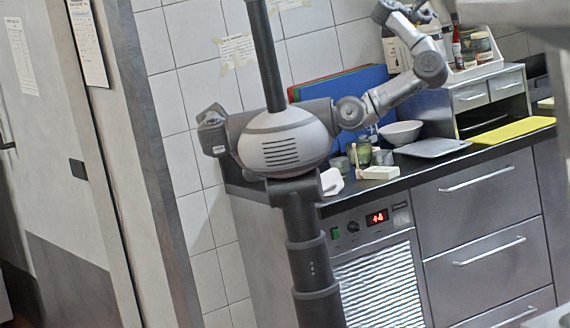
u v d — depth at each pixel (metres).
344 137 4.016
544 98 4.235
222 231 3.982
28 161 4.823
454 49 4.050
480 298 3.806
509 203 3.823
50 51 4.170
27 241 5.198
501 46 4.468
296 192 3.179
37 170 4.745
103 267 4.348
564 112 1.906
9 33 4.541
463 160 3.659
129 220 4.206
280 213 3.664
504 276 3.844
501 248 3.775
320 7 4.076
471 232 3.761
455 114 4.246
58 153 4.432
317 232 3.225
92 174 4.223
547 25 1.475
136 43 3.766
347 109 3.125
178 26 3.831
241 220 3.932
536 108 4.105
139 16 3.763
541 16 1.479
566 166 1.939
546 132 3.807
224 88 3.932
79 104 4.173
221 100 3.931
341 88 3.990
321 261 3.224
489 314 3.830
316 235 3.221
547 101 4.084
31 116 4.603
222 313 4.014
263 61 3.102
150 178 3.902
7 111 4.884
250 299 4.061
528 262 3.887
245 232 3.931
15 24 4.440
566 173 1.944
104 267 4.338
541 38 1.618
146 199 3.996
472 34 3.943
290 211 3.197
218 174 3.954
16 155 4.957
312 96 3.939
